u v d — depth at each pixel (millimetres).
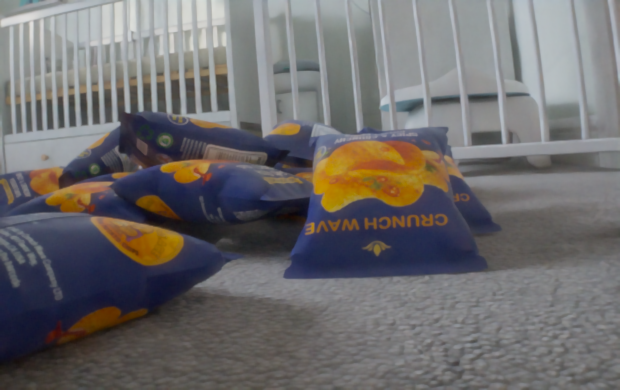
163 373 123
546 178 568
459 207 284
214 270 179
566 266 191
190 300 192
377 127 2319
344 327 152
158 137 344
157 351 138
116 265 145
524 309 149
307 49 2370
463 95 676
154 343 145
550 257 209
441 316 153
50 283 123
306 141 425
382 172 242
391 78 731
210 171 284
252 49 2037
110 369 125
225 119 1745
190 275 169
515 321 140
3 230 133
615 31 565
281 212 317
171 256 165
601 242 224
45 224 144
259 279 221
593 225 266
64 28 1878
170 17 2504
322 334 148
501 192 472
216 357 133
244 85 1874
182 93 1780
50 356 133
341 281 208
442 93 734
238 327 158
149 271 158
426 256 211
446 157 334
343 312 167
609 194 382
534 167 710
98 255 141
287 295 193
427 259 211
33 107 1918
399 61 1118
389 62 731
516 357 115
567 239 240
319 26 786
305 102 2057
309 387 112
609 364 103
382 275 210
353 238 222
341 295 188
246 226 385
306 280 214
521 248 233
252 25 2063
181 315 173
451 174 306
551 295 159
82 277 132
